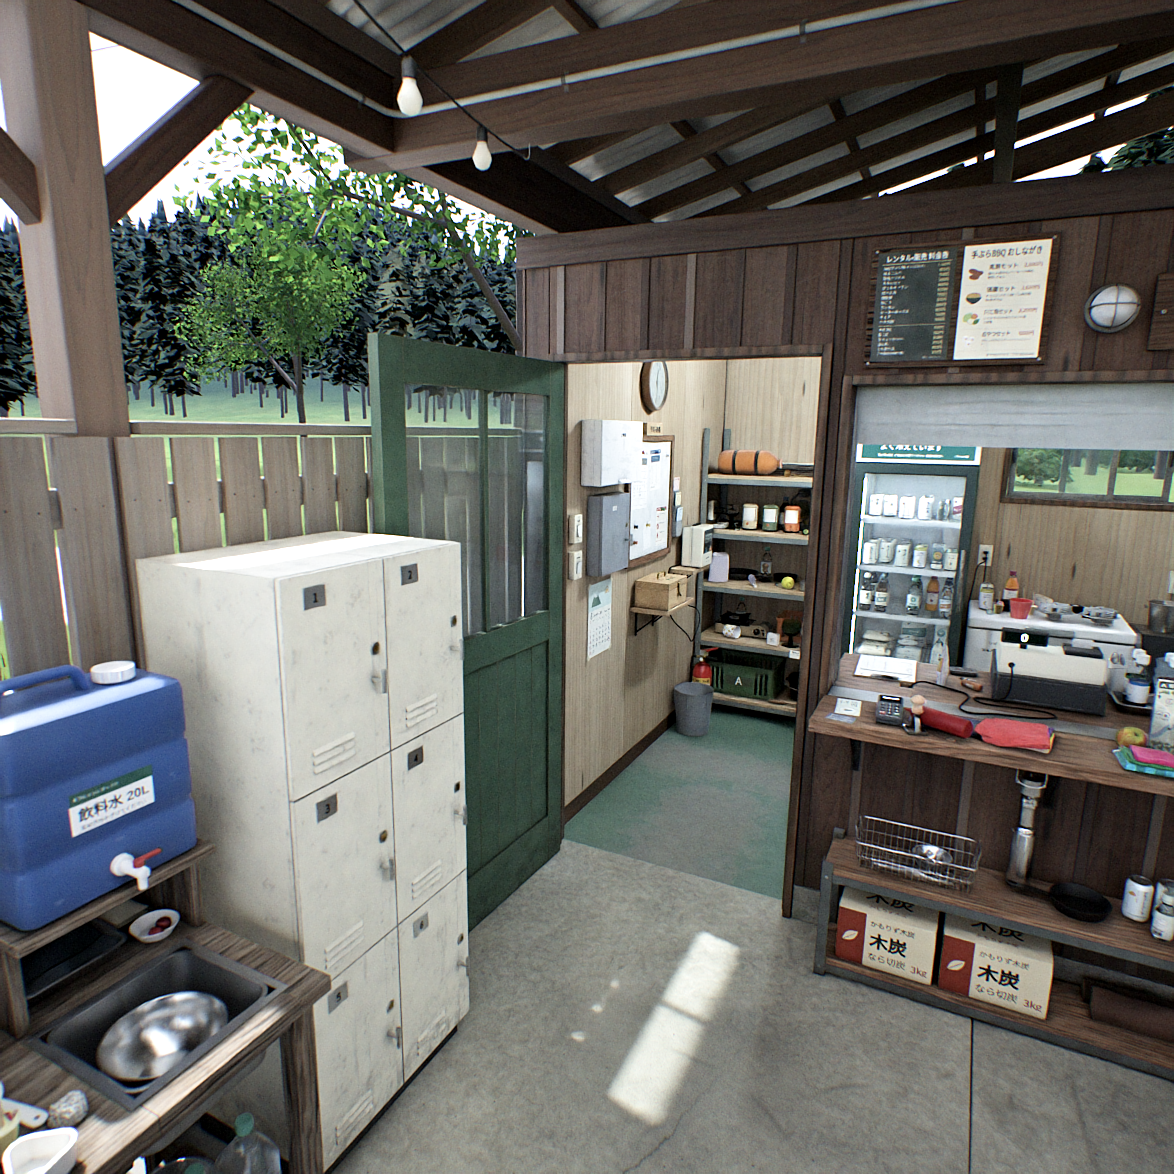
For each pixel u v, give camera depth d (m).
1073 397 2.334
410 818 1.951
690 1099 2.103
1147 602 4.222
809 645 2.678
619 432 3.403
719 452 5.094
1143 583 4.216
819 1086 2.150
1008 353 2.256
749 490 5.110
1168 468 4.118
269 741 1.592
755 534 4.683
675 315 2.706
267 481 1.989
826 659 2.659
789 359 4.851
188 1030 1.482
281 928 1.682
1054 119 3.877
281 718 1.563
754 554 5.169
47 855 1.294
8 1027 1.328
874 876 2.469
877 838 2.703
